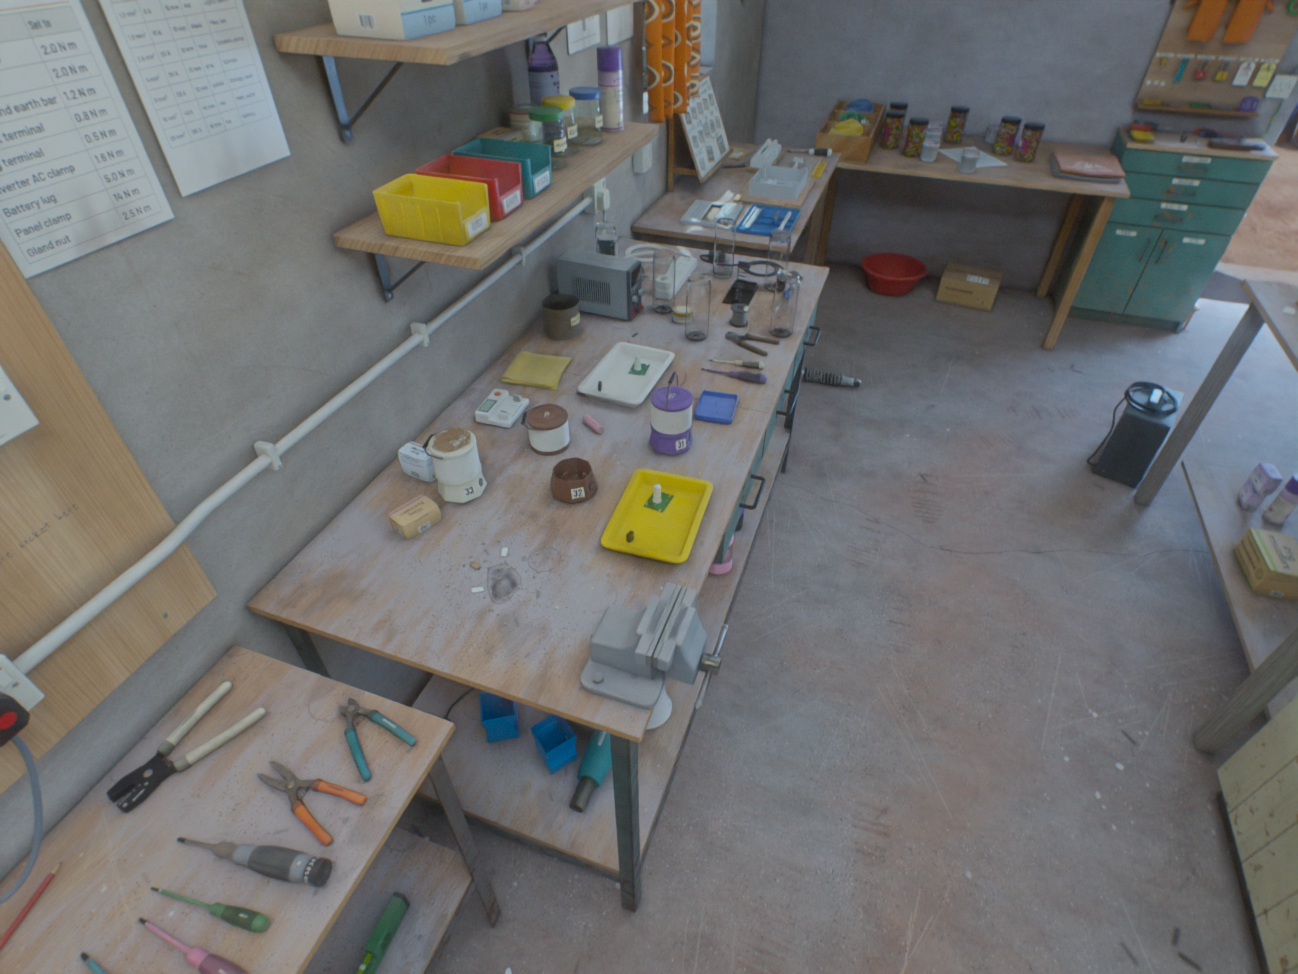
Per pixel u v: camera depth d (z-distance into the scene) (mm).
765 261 2357
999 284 3916
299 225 1175
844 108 3779
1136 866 1714
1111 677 2121
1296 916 1441
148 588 1010
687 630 1048
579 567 1311
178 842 982
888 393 3299
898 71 3695
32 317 796
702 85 2865
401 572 1300
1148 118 3462
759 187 2764
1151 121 3465
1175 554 2510
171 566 1038
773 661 2162
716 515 1419
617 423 1660
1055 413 3176
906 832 1774
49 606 885
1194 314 3910
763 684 2100
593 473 1519
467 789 1651
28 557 849
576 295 2056
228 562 1192
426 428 1644
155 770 1046
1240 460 2920
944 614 2303
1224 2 3065
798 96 3925
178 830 995
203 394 1074
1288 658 1662
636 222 2614
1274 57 3160
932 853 1735
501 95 1637
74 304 874
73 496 883
